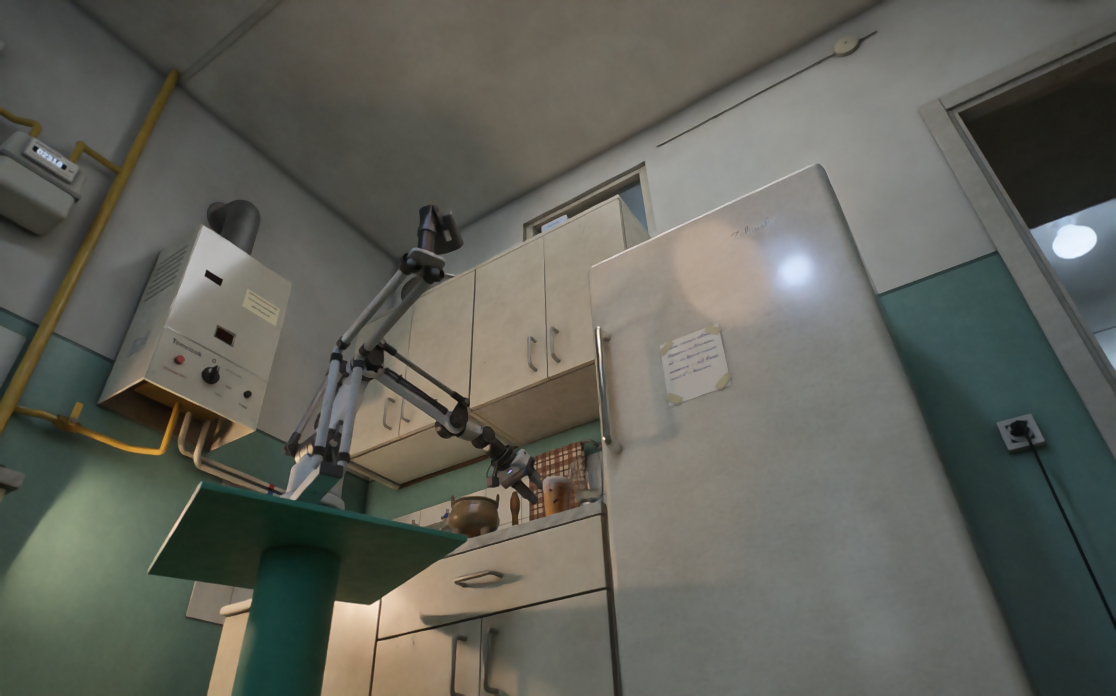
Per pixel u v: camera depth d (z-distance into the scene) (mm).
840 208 1392
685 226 1580
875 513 1058
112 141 2318
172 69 2590
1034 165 2342
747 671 1050
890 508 1050
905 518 1032
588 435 2261
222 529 1154
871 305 1233
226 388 2080
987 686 884
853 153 2221
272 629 1137
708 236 1526
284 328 2676
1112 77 2080
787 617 1055
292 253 2856
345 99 2717
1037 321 1660
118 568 1869
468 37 2530
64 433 1873
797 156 2346
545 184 3090
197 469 2165
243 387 2133
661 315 1491
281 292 2406
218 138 2730
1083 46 1945
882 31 2408
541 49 2578
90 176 2205
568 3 2442
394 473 2552
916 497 1037
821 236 1360
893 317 1876
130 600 1867
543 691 1273
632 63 2636
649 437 1355
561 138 2900
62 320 1974
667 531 1236
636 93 2741
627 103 2776
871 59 2373
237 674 1120
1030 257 1740
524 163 2998
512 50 2577
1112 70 2060
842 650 993
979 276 1800
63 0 2347
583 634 1284
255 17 2440
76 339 1988
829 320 1261
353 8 2430
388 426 2347
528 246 2429
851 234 1421
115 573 1859
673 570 1194
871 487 1080
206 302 2127
